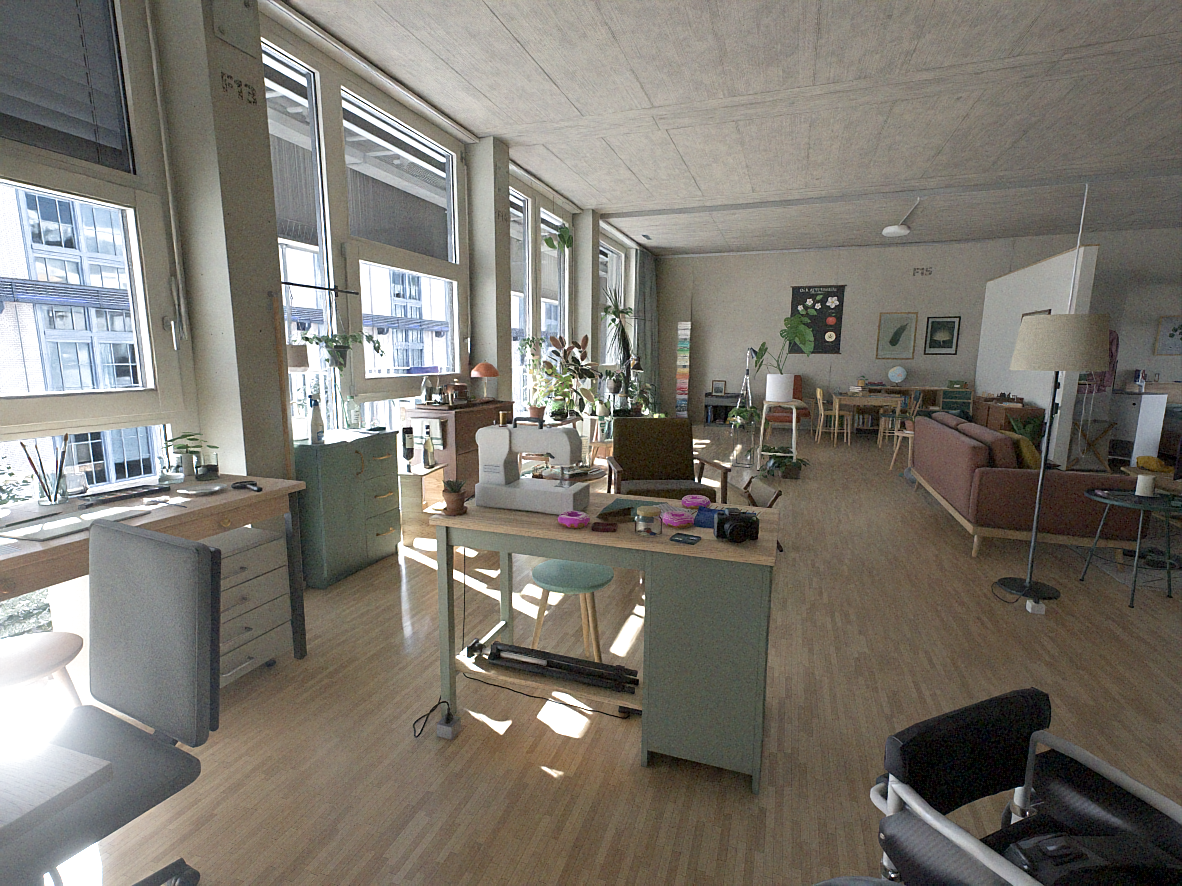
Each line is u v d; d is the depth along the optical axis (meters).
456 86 3.941
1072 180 5.887
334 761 1.862
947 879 0.811
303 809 1.672
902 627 2.810
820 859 1.525
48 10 2.385
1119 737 2.041
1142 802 0.885
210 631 1.221
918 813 0.833
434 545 3.906
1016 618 2.930
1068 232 8.532
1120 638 2.748
